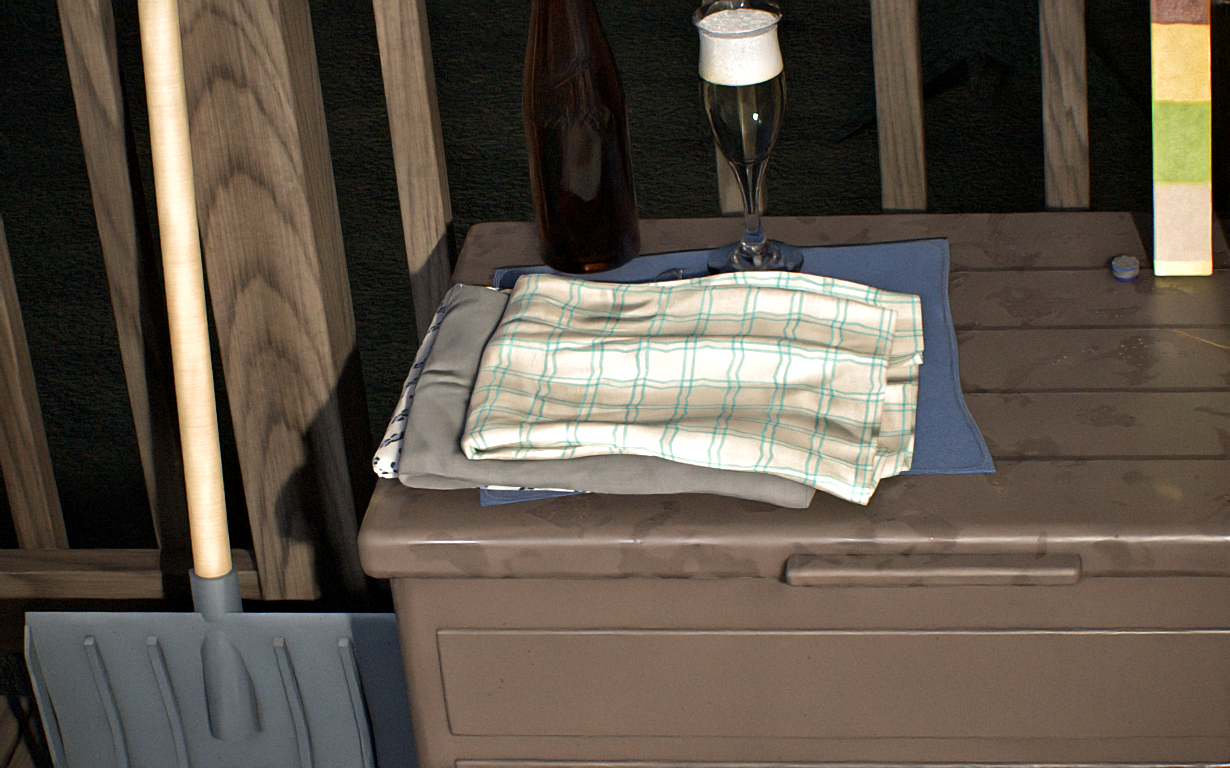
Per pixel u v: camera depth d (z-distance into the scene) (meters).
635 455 2.027
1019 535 1.951
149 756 2.531
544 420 2.053
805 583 1.966
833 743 2.069
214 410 2.386
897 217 2.320
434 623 2.067
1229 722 2.009
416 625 2.070
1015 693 2.022
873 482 2.000
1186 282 2.195
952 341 2.153
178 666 2.465
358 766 2.503
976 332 2.164
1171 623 1.981
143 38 2.293
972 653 2.010
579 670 2.064
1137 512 1.952
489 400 2.068
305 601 2.657
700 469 2.008
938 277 2.233
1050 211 2.434
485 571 2.022
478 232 2.367
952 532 1.959
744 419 2.036
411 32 2.437
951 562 1.952
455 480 2.046
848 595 2.006
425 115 2.473
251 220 2.472
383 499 2.057
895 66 2.390
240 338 2.531
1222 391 2.064
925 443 2.045
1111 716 2.020
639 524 2.000
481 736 2.109
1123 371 2.100
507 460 2.040
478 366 2.142
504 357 2.124
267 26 2.382
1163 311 2.163
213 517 2.404
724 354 2.106
